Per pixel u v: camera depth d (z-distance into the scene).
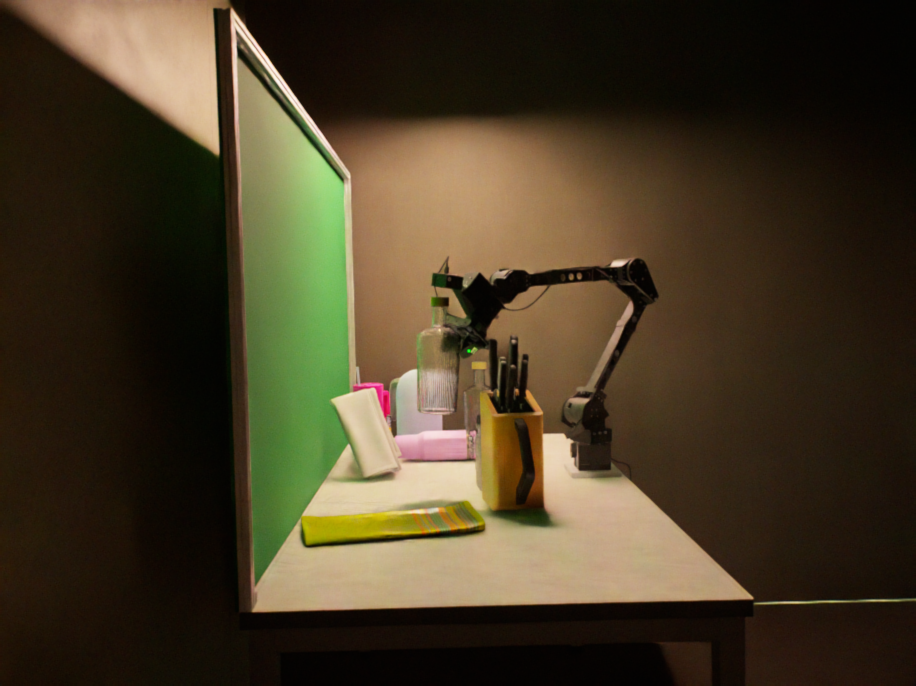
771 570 3.310
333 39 3.165
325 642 1.299
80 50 1.110
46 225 0.998
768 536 3.303
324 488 2.126
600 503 1.910
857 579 3.321
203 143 1.696
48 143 1.010
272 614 1.285
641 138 3.213
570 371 3.251
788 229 3.244
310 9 3.158
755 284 3.252
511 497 1.857
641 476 3.279
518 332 3.239
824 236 3.249
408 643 1.301
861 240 3.253
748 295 3.253
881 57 3.220
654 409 3.267
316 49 3.166
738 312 3.256
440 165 3.199
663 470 3.280
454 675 2.742
